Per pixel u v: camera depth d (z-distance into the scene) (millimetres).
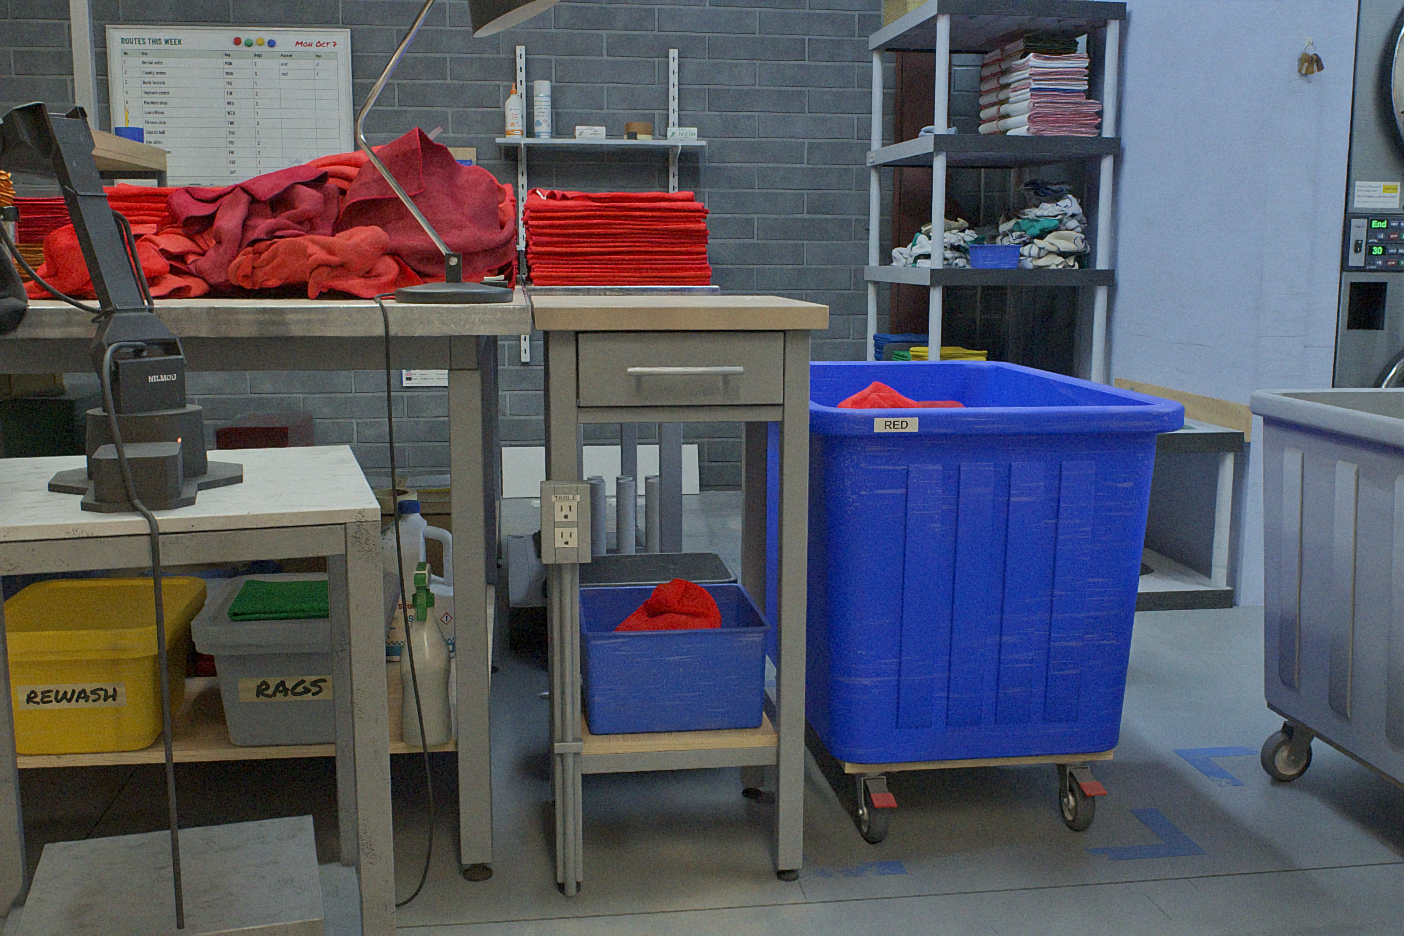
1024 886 2214
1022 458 2254
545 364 2391
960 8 4487
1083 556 2298
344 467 1690
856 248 5766
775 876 2249
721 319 2038
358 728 1466
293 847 1756
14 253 1648
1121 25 4663
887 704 2311
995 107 5047
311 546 1423
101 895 1619
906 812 2508
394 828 2428
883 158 5162
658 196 3353
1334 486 2378
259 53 5305
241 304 2044
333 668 1888
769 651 2918
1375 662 2293
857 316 5814
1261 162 3807
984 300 5878
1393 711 2241
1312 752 2650
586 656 2181
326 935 1738
